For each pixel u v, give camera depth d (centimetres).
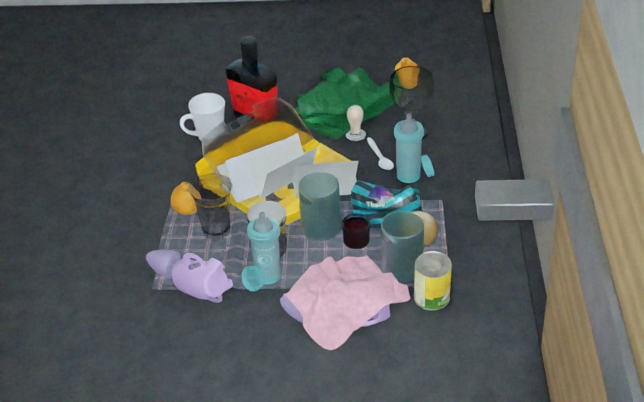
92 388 231.0
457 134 290.8
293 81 312.0
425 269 238.9
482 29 328.3
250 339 239.4
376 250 258.2
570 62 211.1
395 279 244.7
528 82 265.6
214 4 344.9
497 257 255.5
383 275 243.6
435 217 266.0
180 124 288.1
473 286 248.8
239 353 236.5
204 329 242.2
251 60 286.7
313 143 284.4
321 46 324.9
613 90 160.9
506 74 306.6
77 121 301.5
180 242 262.9
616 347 155.4
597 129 172.4
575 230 183.7
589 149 178.8
